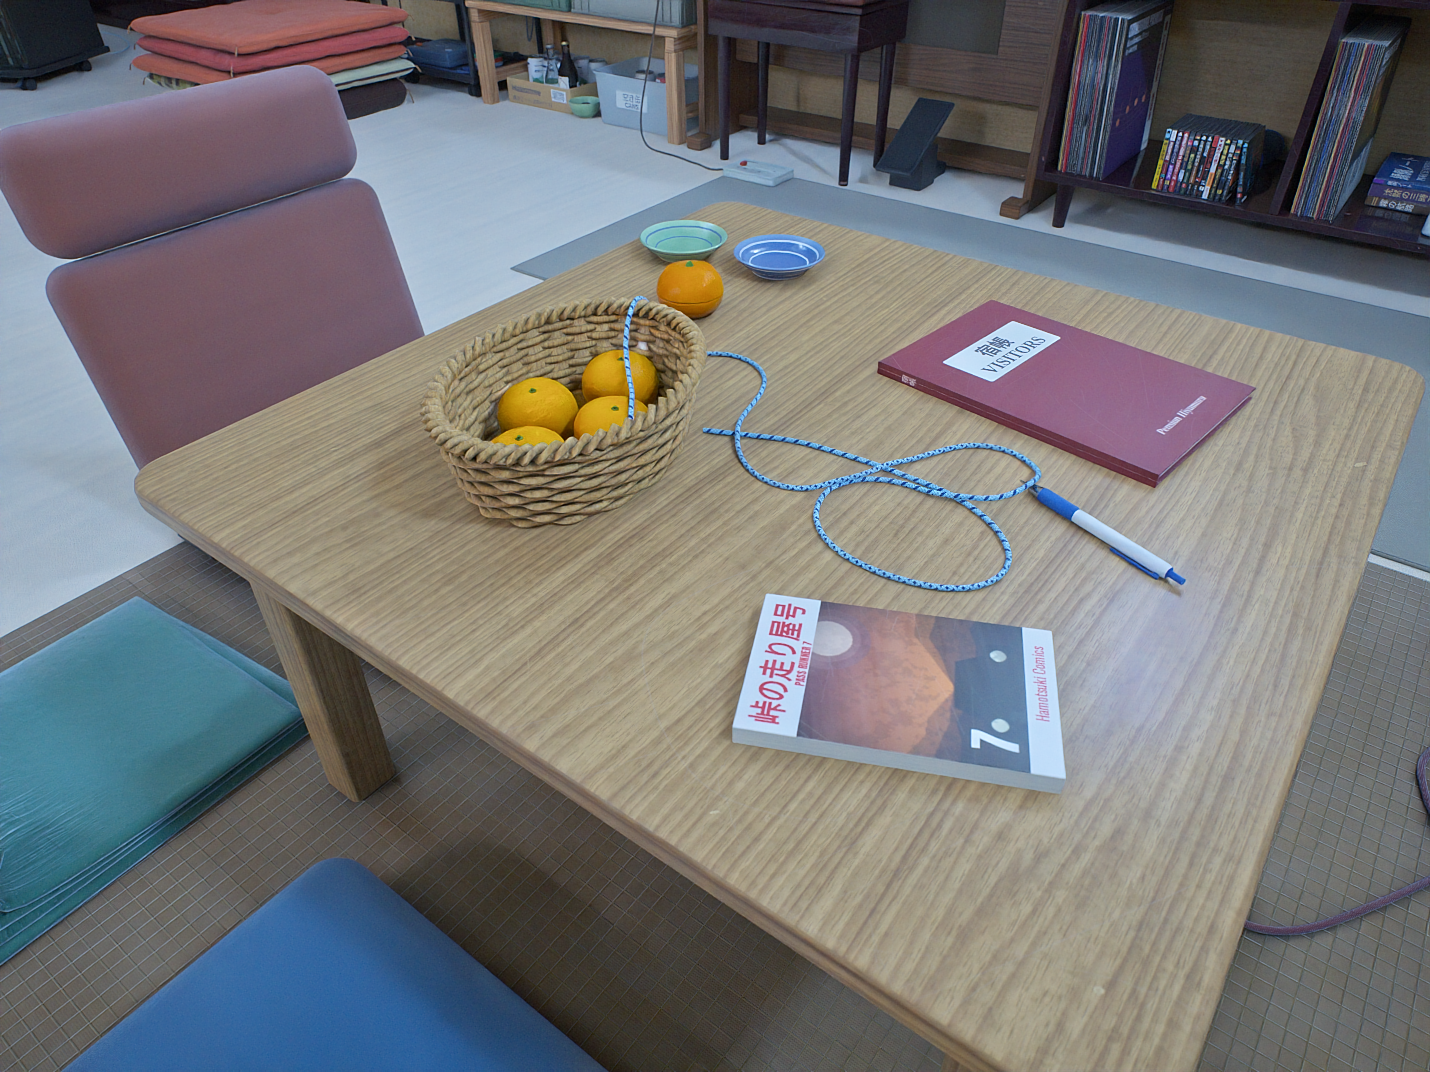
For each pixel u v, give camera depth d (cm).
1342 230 187.2
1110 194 241.8
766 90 268.7
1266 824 49.2
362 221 138.2
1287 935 85.3
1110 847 48.2
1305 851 92.0
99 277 114.4
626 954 84.4
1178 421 78.2
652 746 53.5
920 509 70.9
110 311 115.5
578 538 68.5
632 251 111.0
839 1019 79.8
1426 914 86.8
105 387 118.9
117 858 91.1
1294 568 65.3
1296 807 96.0
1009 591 63.6
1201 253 210.8
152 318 118.9
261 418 81.9
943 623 59.3
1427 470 142.6
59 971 83.5
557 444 64.0
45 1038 79.0
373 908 78.3
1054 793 50.8
